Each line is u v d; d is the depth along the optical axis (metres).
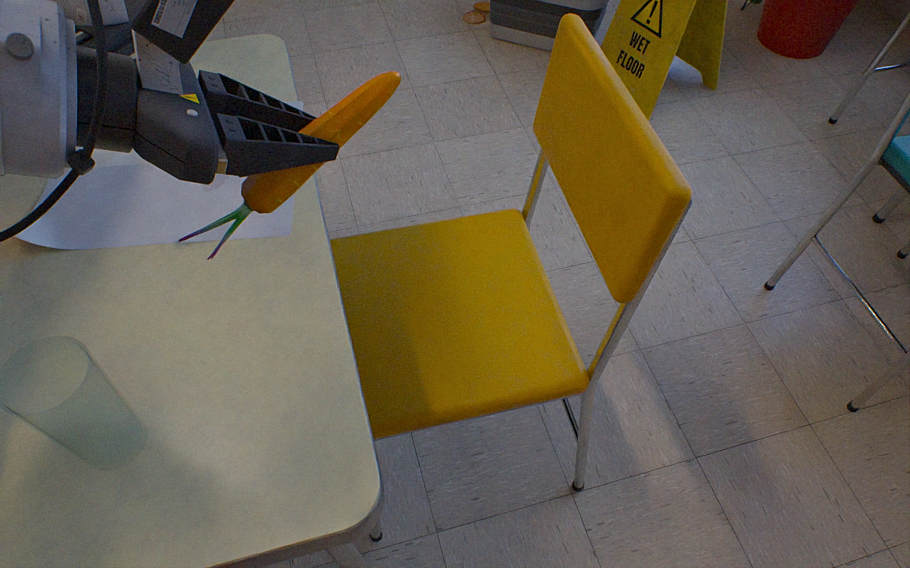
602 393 1.456
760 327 1.572
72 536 0.517
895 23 2.418
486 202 1.797
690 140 1.974
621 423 1.414
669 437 1.397
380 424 0.876
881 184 1.884
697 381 1.480
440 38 2.266
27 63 0.288
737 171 1.898
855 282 1.663
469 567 1.231
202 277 0.673
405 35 2.272
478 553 1.246
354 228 1.729
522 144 1.943
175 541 0.517
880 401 1.460
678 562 1.245
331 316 0.648
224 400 0.591
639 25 1.901
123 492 0.539
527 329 0.970
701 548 1.261
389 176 1.849
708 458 1.371
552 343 0.956
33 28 0.294
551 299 1.004
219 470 0.552
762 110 2.073
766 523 1.292
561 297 1.610
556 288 1.626
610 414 1.426
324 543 0.535
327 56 2.188
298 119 0.429
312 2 2.391
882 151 1.255
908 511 1.312
